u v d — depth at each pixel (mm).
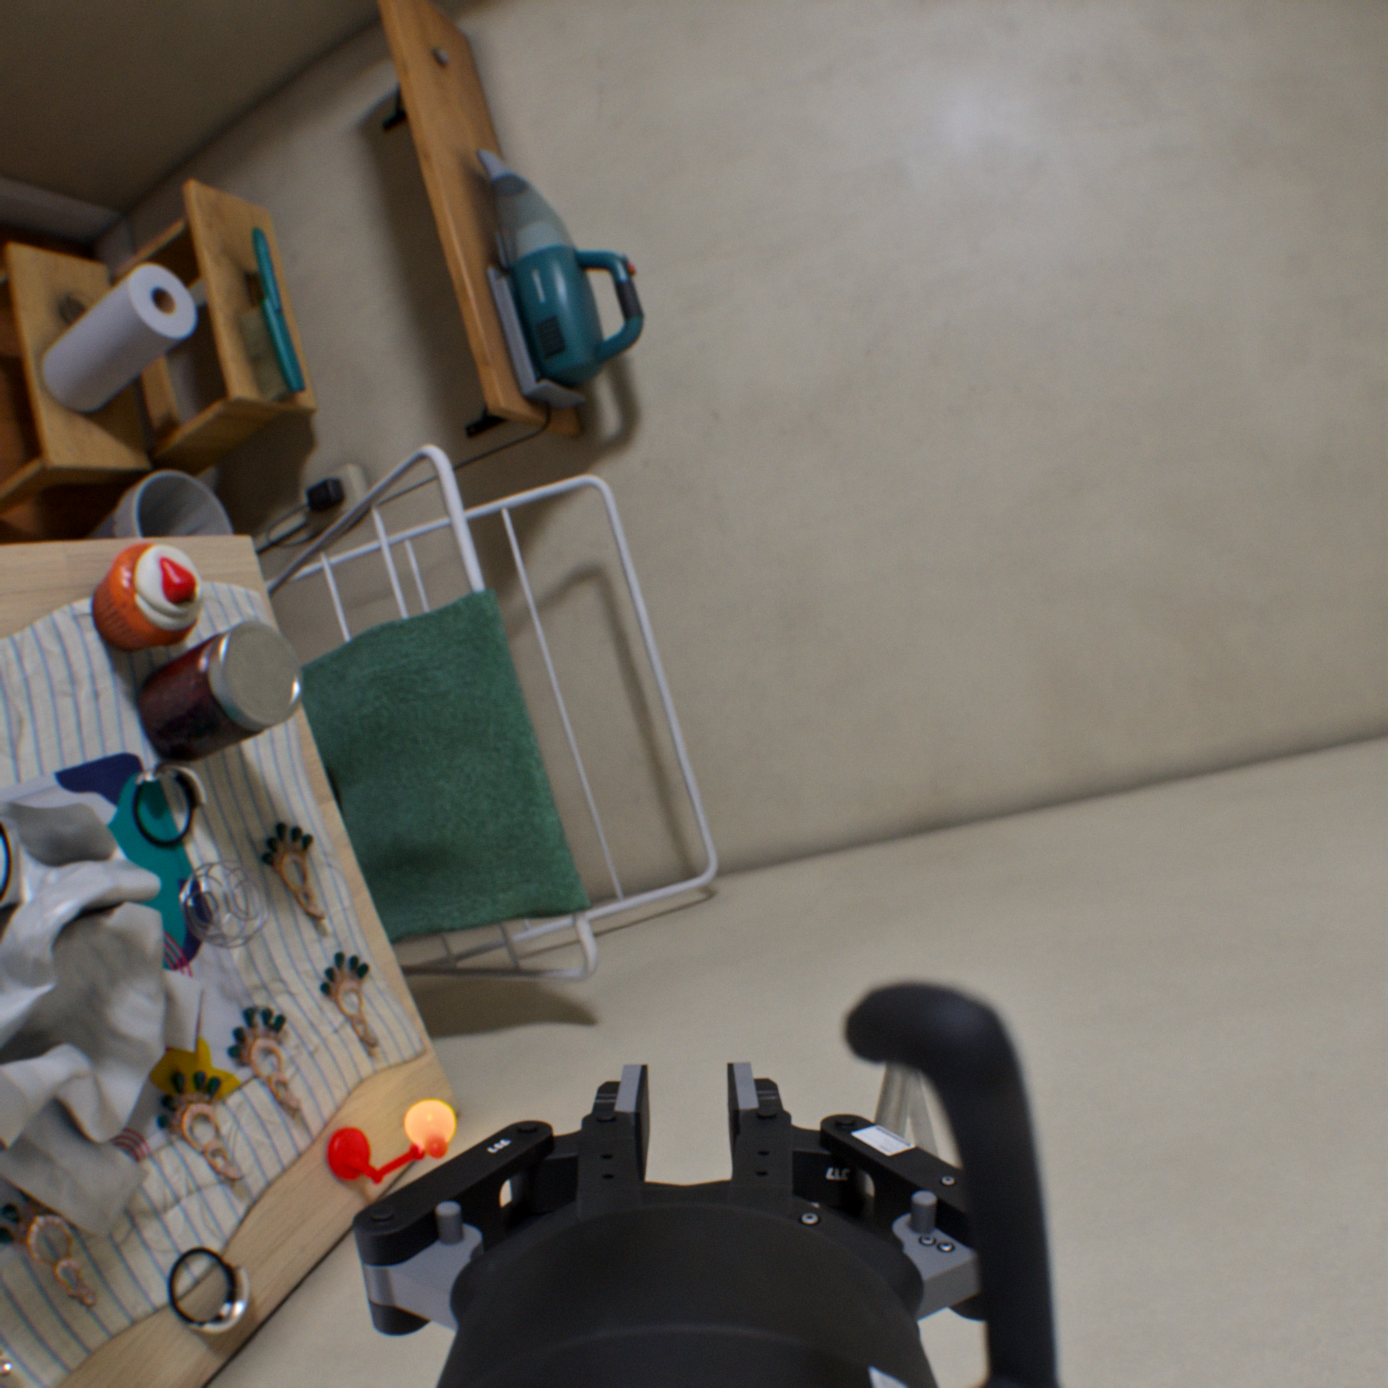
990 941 832
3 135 878
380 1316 150
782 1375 82
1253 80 807
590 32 979
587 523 1244
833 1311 98
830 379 1096
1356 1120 423
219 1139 530
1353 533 983
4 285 929
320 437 1297
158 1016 460
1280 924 670
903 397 1082
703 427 1158
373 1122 678
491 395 972
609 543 1246
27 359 937
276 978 613
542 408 1075
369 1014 701
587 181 1066
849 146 975
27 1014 368
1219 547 1041
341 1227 616
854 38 914
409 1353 471
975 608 1153
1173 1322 348
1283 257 887
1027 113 904
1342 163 816
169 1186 483
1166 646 1102
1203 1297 354
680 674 1287
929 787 1250
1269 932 664
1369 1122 417
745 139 1000
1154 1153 465
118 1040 449
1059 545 1097
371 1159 665
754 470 1163
